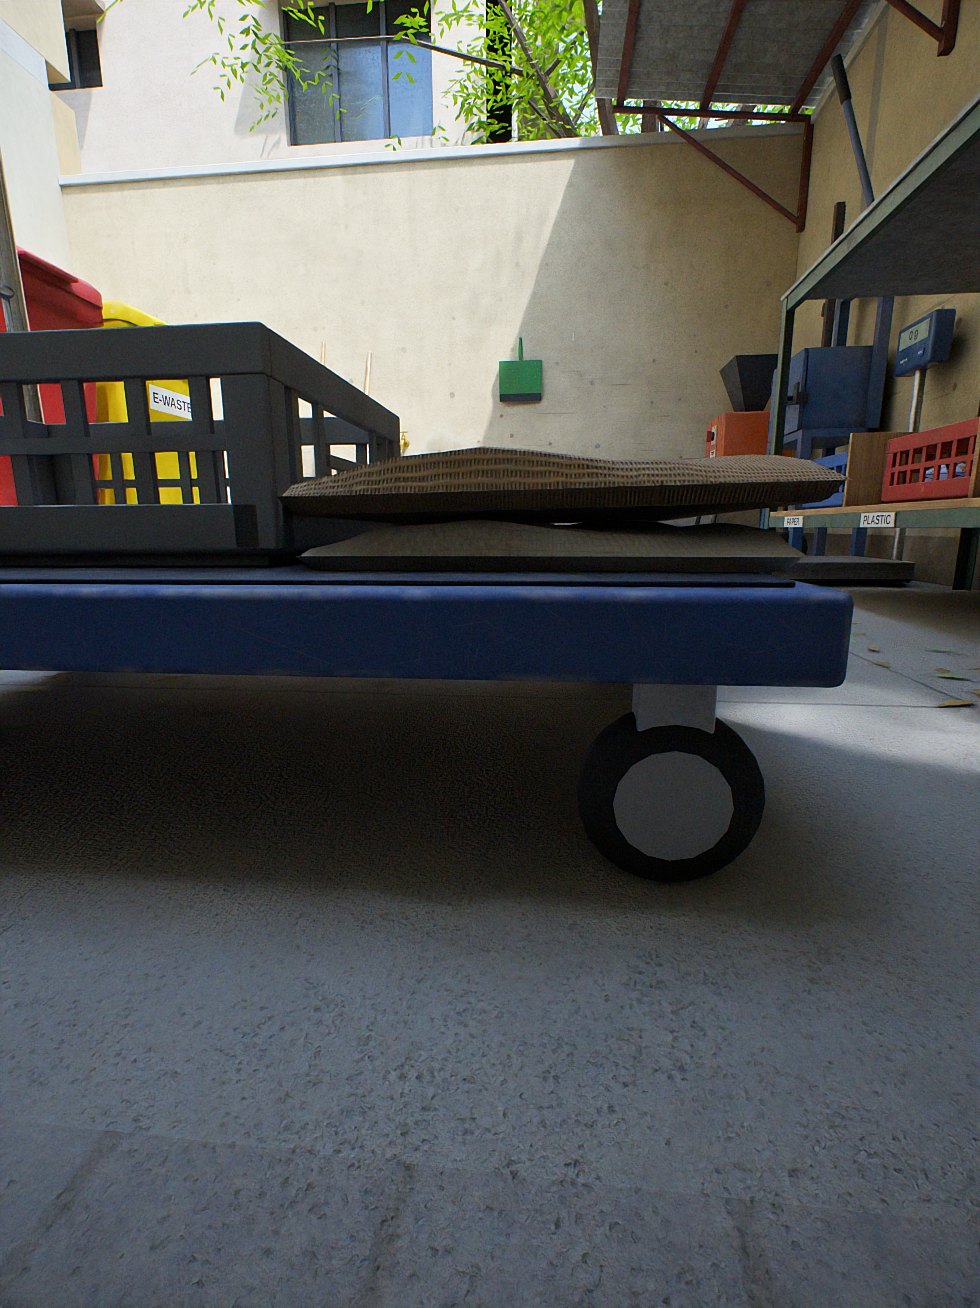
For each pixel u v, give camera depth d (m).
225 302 3.746
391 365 3.714
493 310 3.591
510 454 0.355
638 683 0.296
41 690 0.760
